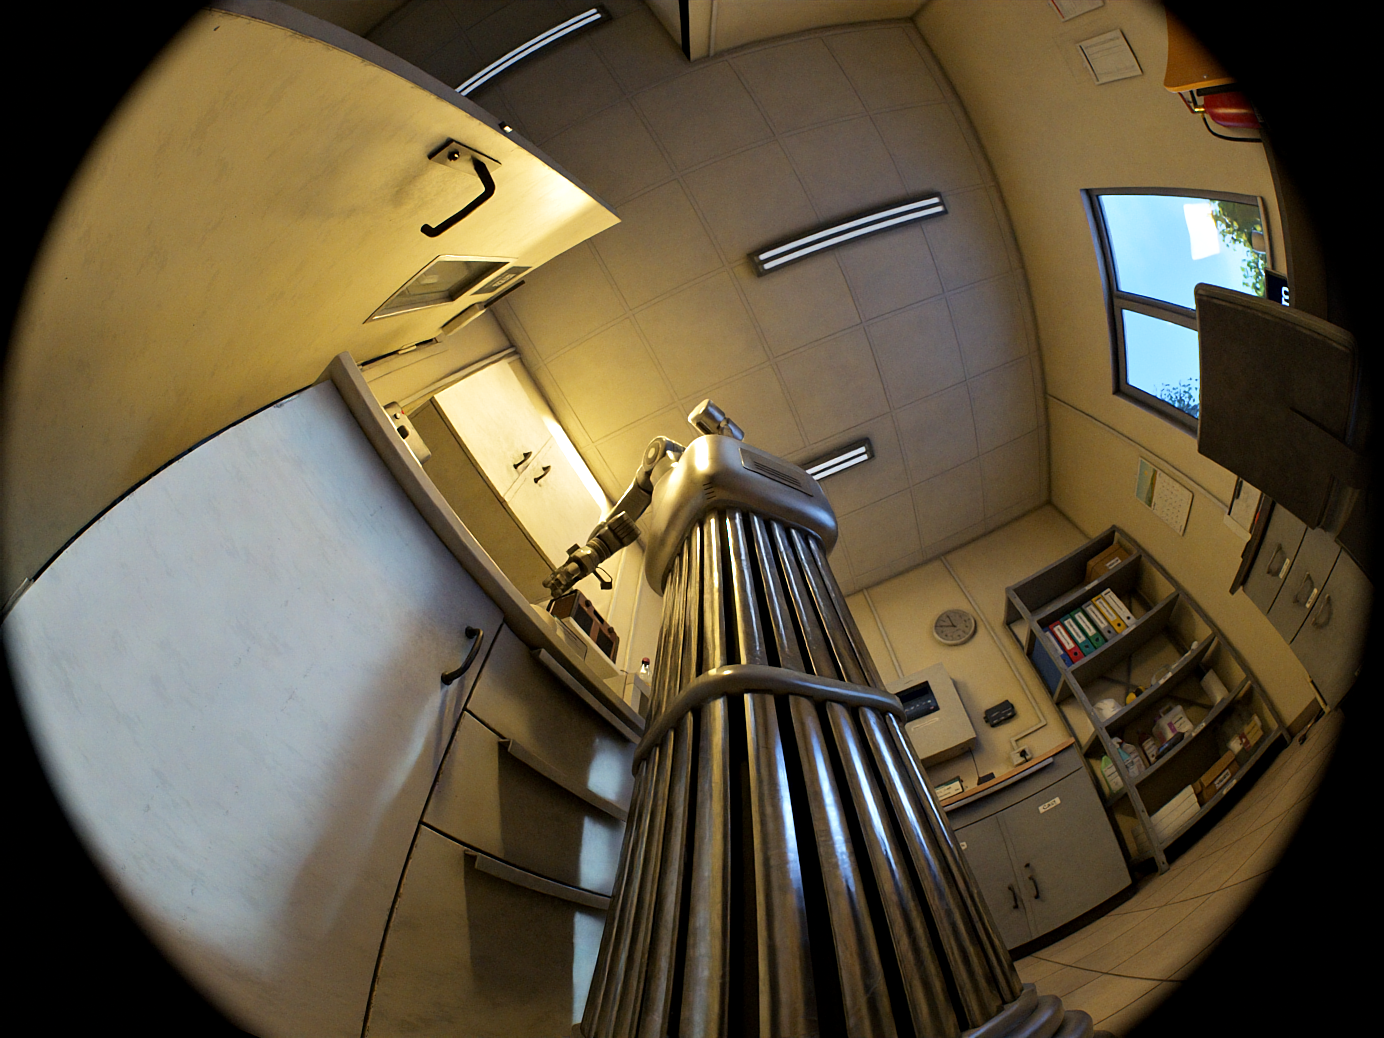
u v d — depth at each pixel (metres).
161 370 0.249
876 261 1.989
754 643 0.463
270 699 0.260
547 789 0.574
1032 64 0.705
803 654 0.505
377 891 0.237
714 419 1.546
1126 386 1.446
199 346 0.305
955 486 2.680
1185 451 1.073
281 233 0.283
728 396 2.439
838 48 1.300
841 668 0.478
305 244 0.347
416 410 1.104
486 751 0.510
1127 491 1.660
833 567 3.046
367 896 0.223
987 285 1.970
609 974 0.219
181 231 0.132
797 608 0.554
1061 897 0.626
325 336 0.699
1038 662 1.786
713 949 0.170
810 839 0.266
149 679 0.132
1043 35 0.499
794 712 0.378
